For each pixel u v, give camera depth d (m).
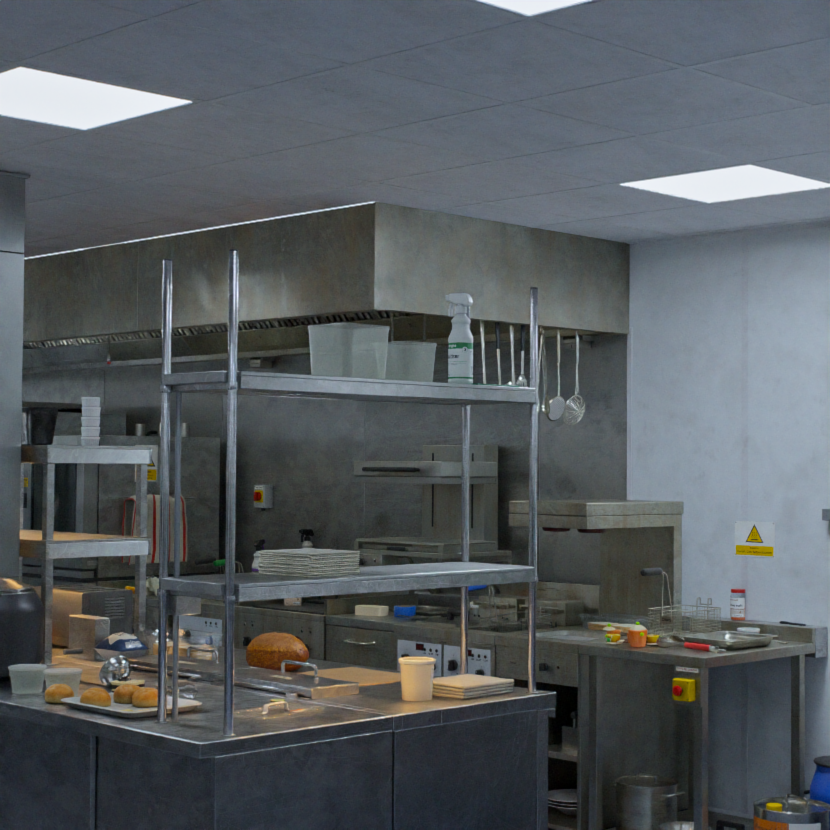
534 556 4.987
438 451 7.934
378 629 7.252
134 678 5.251
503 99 4.469
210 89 4.377
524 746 4.902
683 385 7.091
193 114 4.692
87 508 8.619
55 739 4.605
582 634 6.853
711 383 6.986
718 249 6.980
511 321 6.750
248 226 6.765
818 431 6.605
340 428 8.679
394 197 6.116
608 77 4.207
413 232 6.355
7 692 4.907
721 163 5.382
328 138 5.021
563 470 7.561
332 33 3.799
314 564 4.430
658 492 7.171
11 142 5.120
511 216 6.559
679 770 6.832
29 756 4.700
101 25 3.744
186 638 8.168
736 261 6.912
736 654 6.090
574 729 6.533
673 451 7.119
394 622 7.197
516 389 4.929
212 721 4.385
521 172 5.576
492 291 6.671
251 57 4.030
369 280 6.225
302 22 3.706
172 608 4.368
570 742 6.547
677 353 7.119
